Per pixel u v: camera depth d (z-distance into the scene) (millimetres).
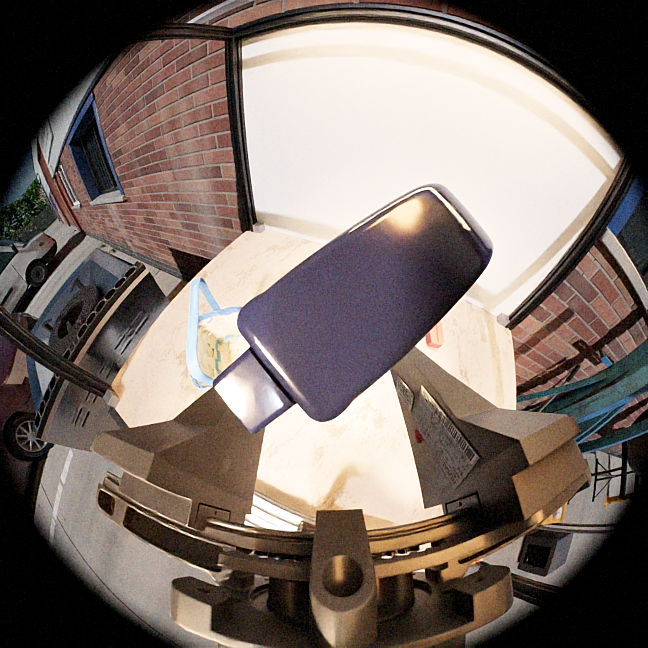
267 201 706
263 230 823
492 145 266
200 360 414
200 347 432
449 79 179
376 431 437
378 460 400
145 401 413
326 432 431
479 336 601
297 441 416
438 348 553
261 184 647
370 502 347
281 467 382
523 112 143
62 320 487
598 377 365
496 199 372
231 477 53
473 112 223
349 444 419
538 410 696
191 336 279
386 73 226
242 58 222
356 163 481
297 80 294
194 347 268
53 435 230
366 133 393
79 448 339
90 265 662
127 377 438
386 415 458
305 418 445
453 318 632
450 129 292
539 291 456
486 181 351
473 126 254
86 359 398
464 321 630
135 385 431
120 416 376
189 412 52
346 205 613
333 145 454
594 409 245
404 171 446
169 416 406
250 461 67
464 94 195
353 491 361
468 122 252
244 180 612
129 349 594
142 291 589
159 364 475
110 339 494
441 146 341
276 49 201
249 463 66
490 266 535
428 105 264
